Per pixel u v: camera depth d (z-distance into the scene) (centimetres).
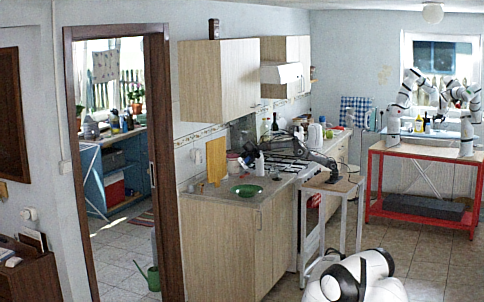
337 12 540.5
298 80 437.5
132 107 603.5
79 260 247.0
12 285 213.3
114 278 385.2
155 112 313.9
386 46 525.0
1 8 188.2
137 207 550.4
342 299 114.1
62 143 230.2
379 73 535.1
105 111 572.8
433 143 515.8
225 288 333.7
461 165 506.7
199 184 343.9
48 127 222.3
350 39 541.1
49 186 229.7
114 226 494.9
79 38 235.2
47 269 235.5
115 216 522.7
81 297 248.7
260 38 413.8
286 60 408.3
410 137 527.6
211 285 338.4
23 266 221.6
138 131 543.4
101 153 520.5
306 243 390.3
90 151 499.1
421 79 460.8
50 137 224.0
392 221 490.3
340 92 559.7
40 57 214.5
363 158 564.2
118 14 260.9
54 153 227.2
